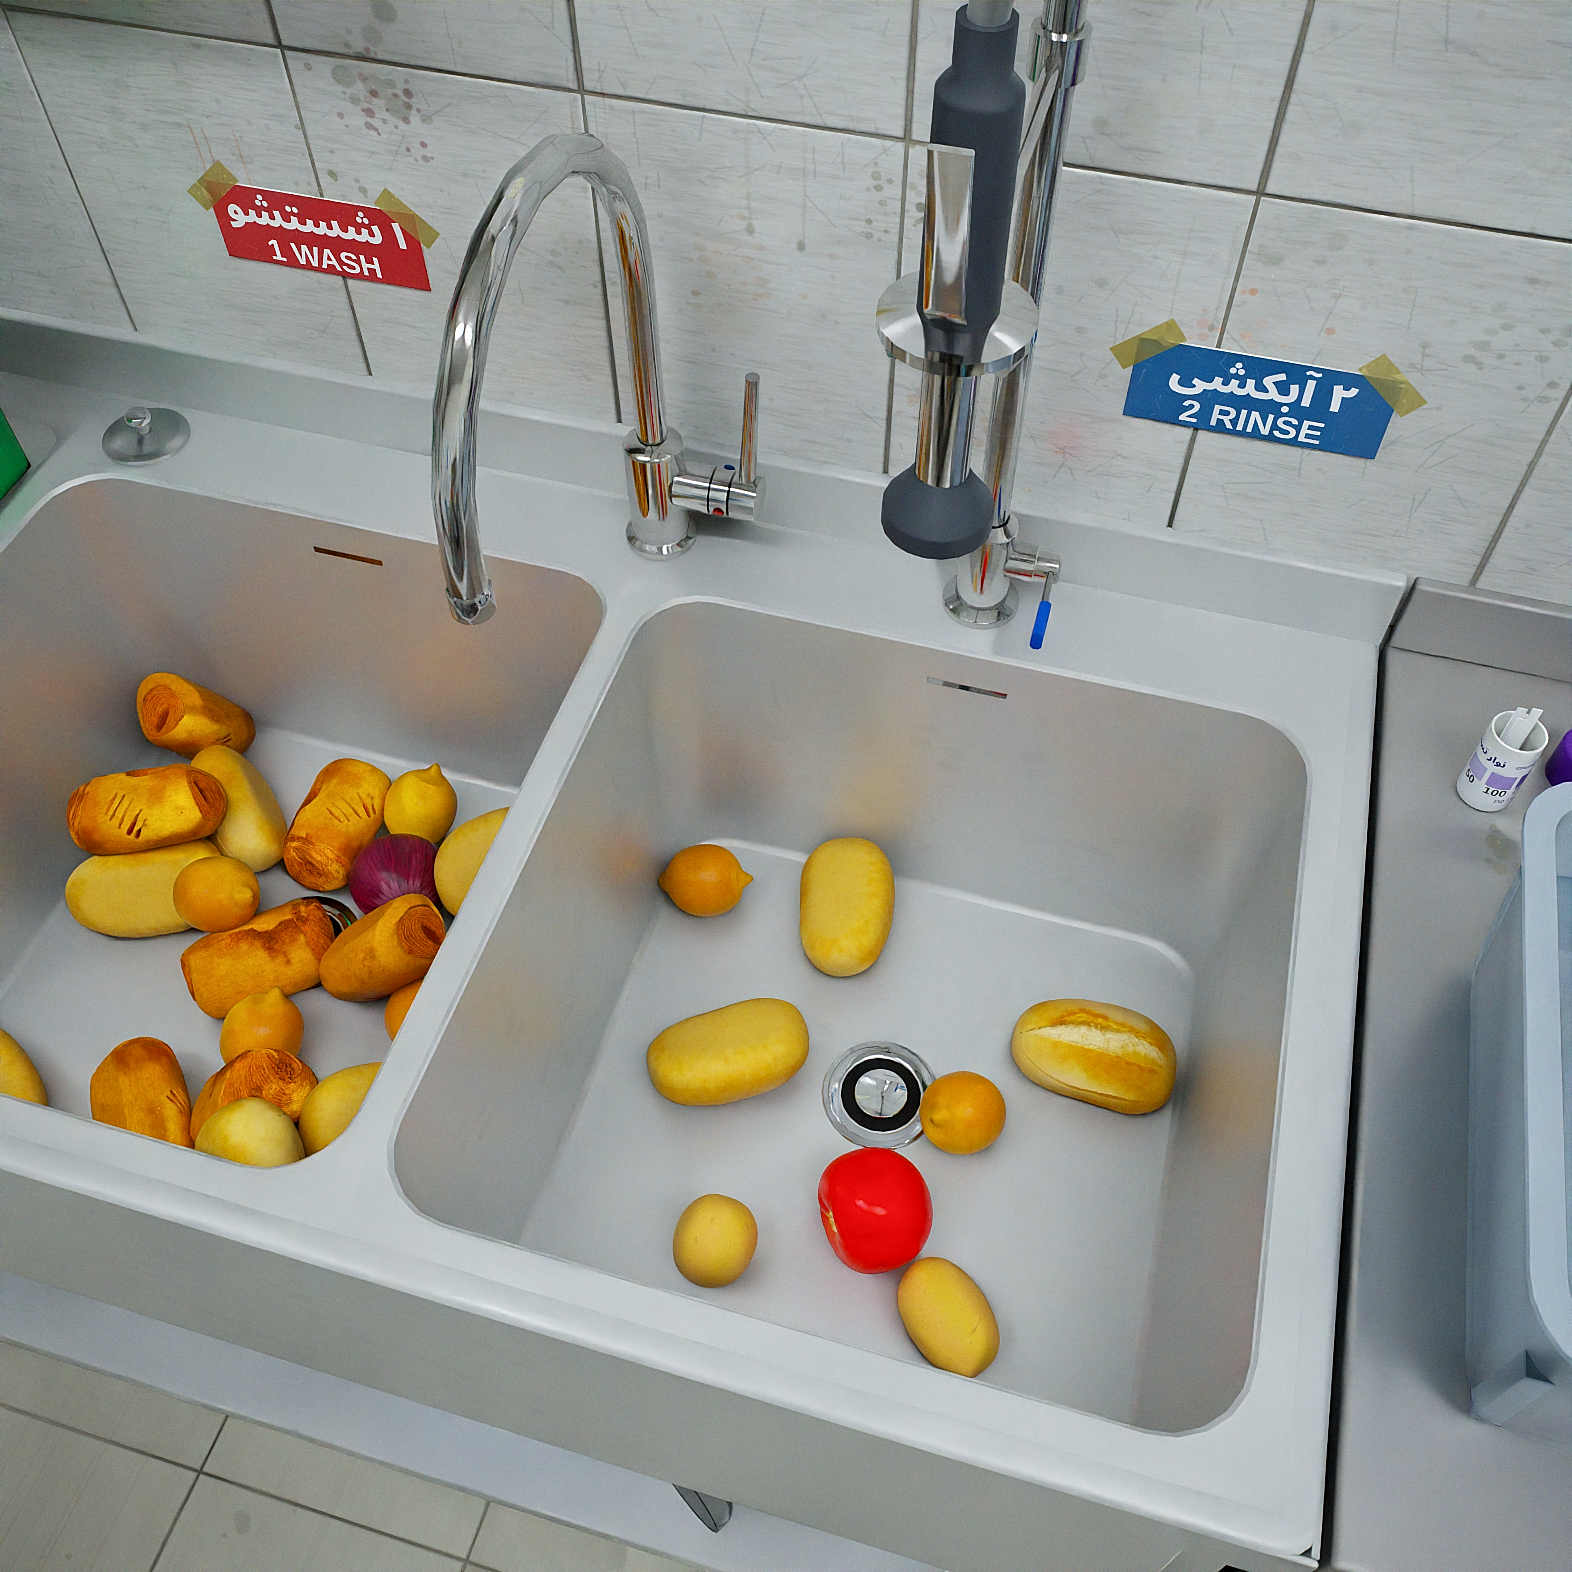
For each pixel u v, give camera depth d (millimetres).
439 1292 769
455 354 715
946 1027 1178
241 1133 936
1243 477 980
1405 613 1016
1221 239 856
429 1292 770
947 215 516
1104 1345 1029
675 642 1103
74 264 1130
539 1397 904
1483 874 927
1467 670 1030
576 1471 1366
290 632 1247
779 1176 1104
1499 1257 715
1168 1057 1111
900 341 588
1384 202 813
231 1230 789
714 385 1046
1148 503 1018
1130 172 841
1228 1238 868
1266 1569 719
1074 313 921
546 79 898
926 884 1258
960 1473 741
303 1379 1416
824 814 1227
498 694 1230
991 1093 1084
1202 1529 702
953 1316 981
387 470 1159
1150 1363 1002
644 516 1073
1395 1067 847
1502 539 960
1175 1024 1180
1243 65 779
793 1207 1089
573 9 861
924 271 543
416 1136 857
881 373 997
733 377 1035
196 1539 1513
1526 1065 684
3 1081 1089
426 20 890
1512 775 924
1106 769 1092
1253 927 1031
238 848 1215
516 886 932
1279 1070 850
